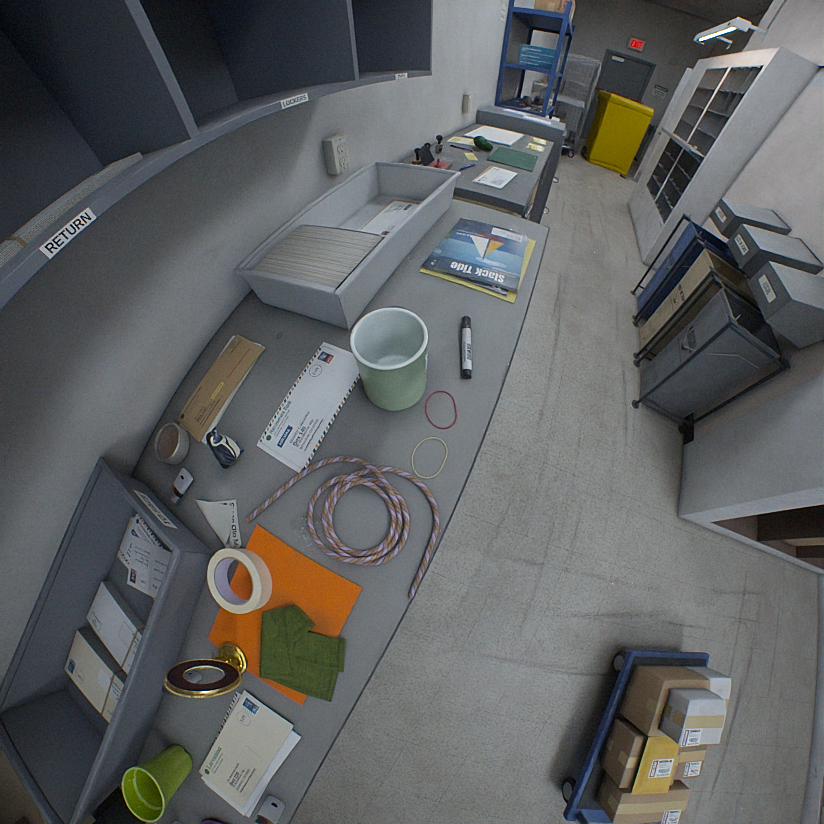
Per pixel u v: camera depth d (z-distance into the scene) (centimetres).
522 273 66.6
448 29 62.2
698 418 128.4
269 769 23.0
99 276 27.1
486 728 82.8
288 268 52.4
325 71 25.2
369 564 40.7
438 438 49.5
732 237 85.9
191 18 15.7
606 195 282.9
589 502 130.0
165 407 51.7
